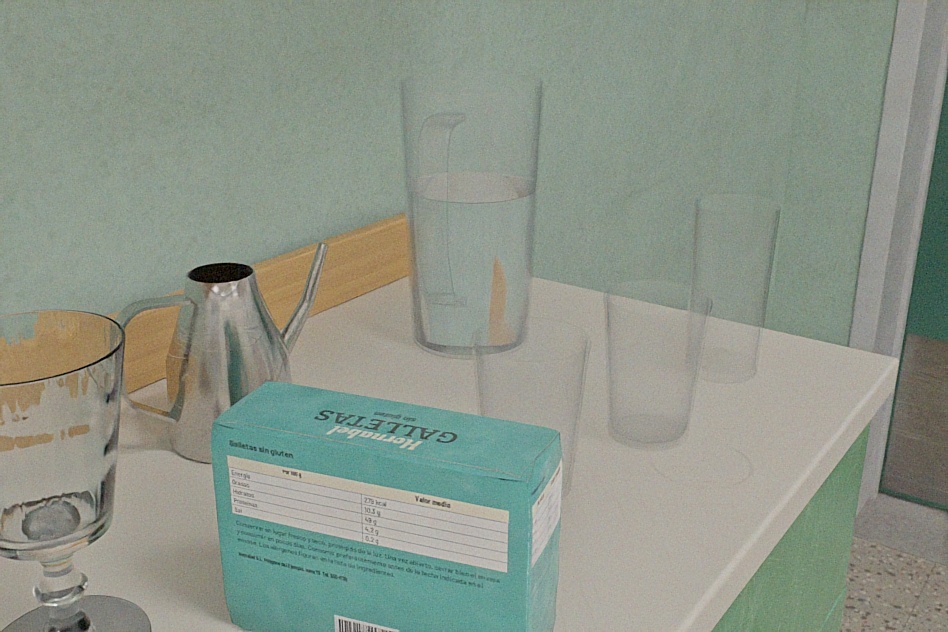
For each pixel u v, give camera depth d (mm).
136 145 780
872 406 797
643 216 1555
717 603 562
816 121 2011
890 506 2334
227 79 839
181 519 615
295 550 488
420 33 1030
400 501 458
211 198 852
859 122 1966
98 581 557
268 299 874
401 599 476
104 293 784
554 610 507
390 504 460
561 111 1290
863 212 2010
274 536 490
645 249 1586
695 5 1550
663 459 686
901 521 2276
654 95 1499
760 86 1849
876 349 2097
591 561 577
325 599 492
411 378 804
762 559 621
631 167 1486
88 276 769
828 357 847
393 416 489
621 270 1531
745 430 726
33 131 708
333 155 962
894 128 1926
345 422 483
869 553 2161
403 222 1006
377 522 466
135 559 576
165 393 776
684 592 551
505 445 463
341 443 464
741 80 1767
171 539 595
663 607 539
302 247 954
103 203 767
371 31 970
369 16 963
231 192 868
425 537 460
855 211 2019
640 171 1514
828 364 834
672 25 1500
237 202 876
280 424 480
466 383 796
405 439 468
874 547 2182
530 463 448
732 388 790
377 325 907
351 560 478
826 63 1969
